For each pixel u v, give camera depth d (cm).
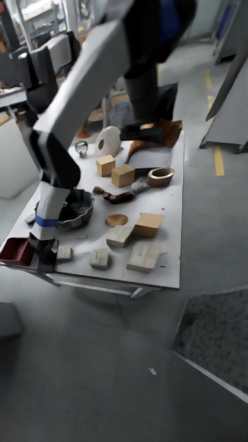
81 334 111.8
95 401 91.9
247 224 122.4
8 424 96.3
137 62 25.0
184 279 113.5
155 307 108.9
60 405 94.8
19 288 143.9
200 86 253.7
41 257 57.7
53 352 110.3
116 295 119.4
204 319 74.7
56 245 62.8
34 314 127.8
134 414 85.3
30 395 101.0
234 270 108.6
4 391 105.6
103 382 95.3
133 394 89.4
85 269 55.4
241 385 43.0
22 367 110.3
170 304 107.6
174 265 48.6
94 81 23.9
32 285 142.1
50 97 45.7
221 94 143.5
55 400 96.6
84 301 123.2
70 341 111.2
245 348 47.2
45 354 110.9
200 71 281.9
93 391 94.4
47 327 120.0
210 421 77.7
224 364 51.6
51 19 383.0
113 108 235.6
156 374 91.3
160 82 300.4
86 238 62.2
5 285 149.4
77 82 23.3
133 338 102.9
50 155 27.4
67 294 129.6
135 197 66.9
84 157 91.9
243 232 120.1
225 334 57.5
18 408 99.1
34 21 390.7
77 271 55.8
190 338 79.6
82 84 23.4
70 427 88.9
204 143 172.8
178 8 22.7
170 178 63.4
